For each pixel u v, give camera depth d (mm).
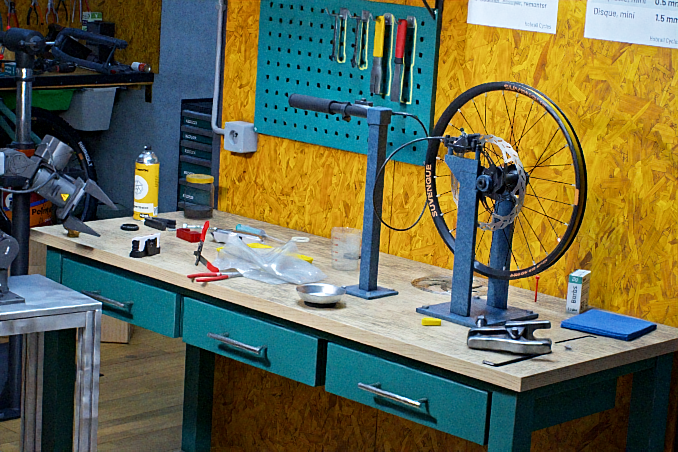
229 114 4503
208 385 4588
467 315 3488
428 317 3506
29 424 4132
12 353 5547
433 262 4030
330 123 4210
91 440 3917
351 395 3459
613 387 3511
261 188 4440
